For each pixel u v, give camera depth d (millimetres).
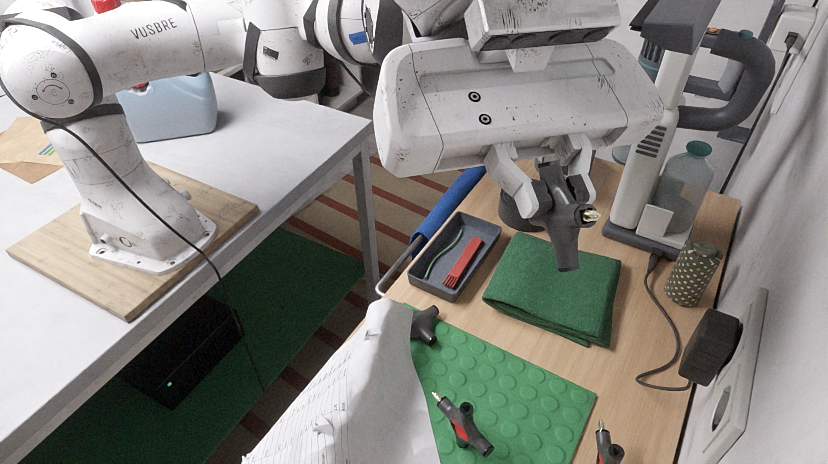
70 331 840
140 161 897
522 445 559
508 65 357
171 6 784
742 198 884
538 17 305
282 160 1168
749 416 381
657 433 571
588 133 373
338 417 509
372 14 468
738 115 626
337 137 1232
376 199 2229
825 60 658
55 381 776
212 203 1035
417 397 596
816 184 458
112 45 734
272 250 1699
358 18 652
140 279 893
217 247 973
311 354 1677
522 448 557
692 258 643
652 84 375
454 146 324
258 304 1539
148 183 906
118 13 751
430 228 852
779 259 477
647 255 763
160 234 888
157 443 1242
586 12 314
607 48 381
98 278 896
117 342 827
